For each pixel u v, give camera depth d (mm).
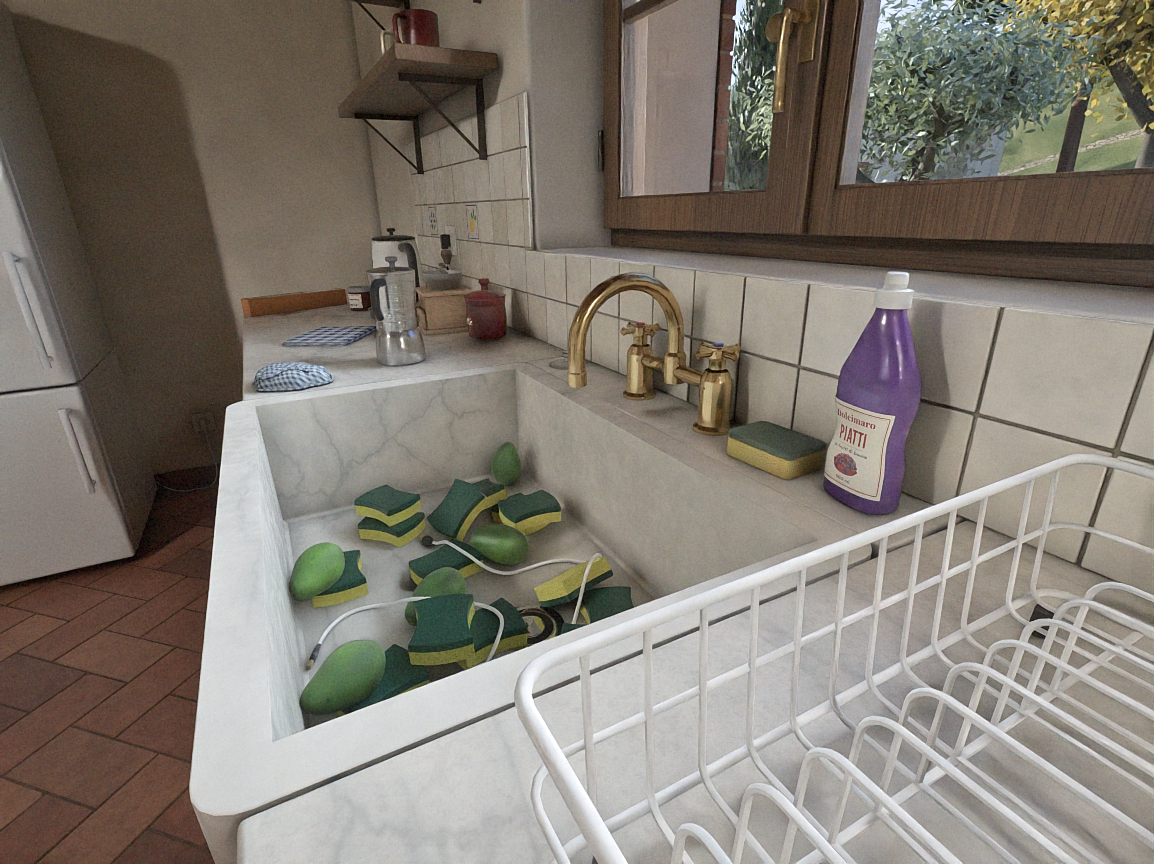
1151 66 19207
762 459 665
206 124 2384
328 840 284
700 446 741
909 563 492
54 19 2101
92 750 1403
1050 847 179
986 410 523
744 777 311
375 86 1436
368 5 2225
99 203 2306
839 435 584
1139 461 436
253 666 393
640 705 356
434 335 1439
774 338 725
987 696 359
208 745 336
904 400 522
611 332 1069
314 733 342
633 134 1240
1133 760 207
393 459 1064
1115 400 442
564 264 1181
